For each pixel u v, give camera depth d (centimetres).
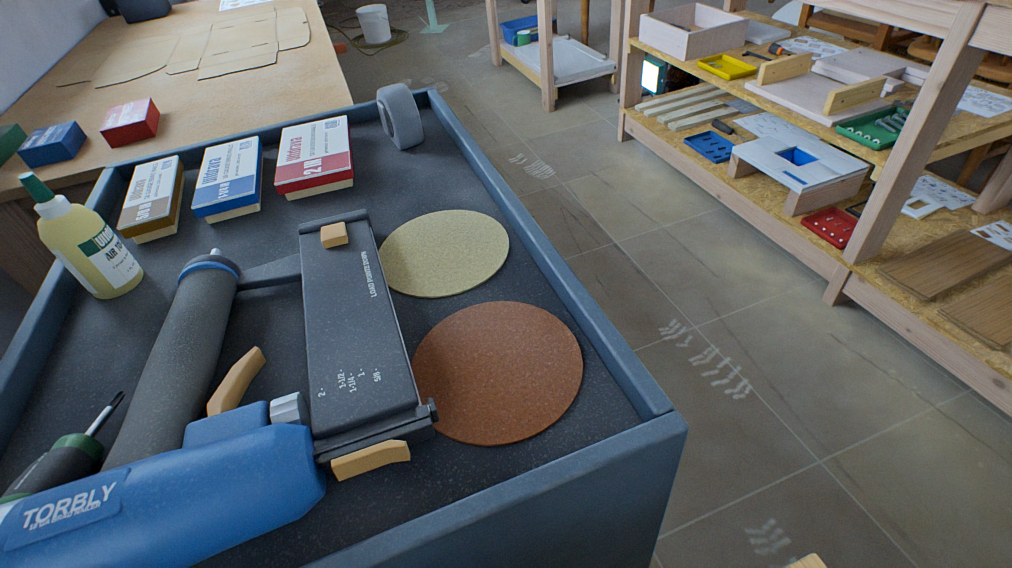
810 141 164.5
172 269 48.0
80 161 74.2
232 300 40.8
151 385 31.3
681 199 194.6
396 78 330.3
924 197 151.5
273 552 27.3
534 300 39.6
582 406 32.0
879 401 122.7
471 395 33.3
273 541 27.7
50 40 121.3
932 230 142.1
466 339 37.0
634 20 197.9
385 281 40.2
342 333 34.7
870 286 133.0
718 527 105.4
